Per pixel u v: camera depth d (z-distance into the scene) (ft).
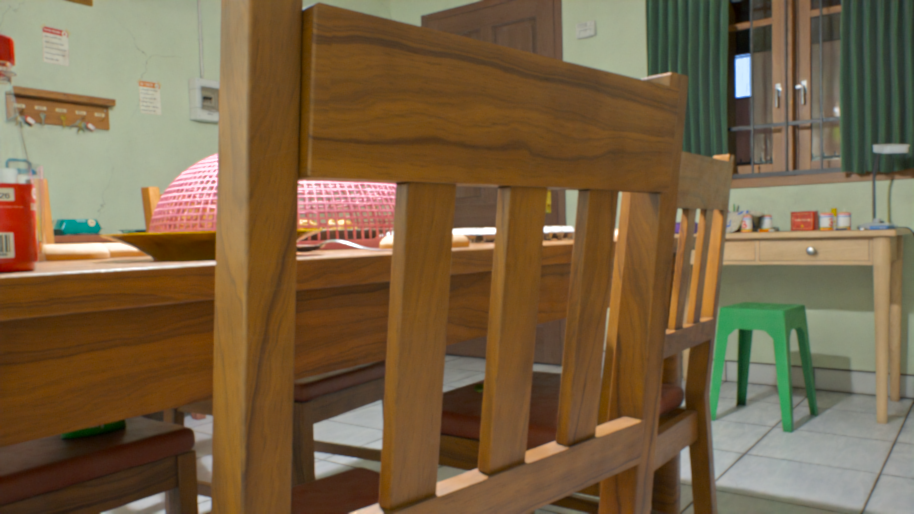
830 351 11.118
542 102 1.619
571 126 1.705
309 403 5.172
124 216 10.995
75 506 3.526
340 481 3.050
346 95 1.255
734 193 11.811
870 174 10.658
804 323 9.607
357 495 2.880
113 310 1.953
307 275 2.291
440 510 1.579
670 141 2.024
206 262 2.135
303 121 1.228
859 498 6.788
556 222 13.687
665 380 5.182
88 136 10.551
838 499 6.778
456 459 4.173
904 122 10.307
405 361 1.461
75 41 10.392
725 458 8.058
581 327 1.876
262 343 1.232
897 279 10.286
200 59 11.980
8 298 1.598
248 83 1.159
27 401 1.781
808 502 6.725
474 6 14.488
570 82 1.678
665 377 5.181
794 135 11.476
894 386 10.401
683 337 4.104
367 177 1.312
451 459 4.194
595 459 1.991
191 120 11.898
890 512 6.443
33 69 9.942
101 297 1.764
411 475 1.520
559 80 1.650
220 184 1.238
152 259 2.674
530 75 1.579
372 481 3.040
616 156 1.851
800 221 10.854
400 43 1.320
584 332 1.888
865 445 8.395
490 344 1.675
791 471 7.580
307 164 1.227
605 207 1.873
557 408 4.205
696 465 4.648
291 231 1.245
